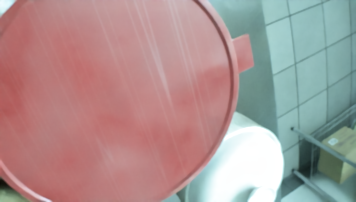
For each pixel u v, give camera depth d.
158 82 0.184
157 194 0.218
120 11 0.161
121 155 0.195
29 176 0.180
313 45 1.543
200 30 0.180
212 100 0.202
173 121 0.198
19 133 0.168
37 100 0.165
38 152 0.176
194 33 0.179
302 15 1.441
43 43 0.154
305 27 1.477
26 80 0.158
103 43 0.165
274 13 1.379
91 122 0.180
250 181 0.256
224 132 0.214
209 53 0.188
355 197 1.522
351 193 1.561
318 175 1.738
